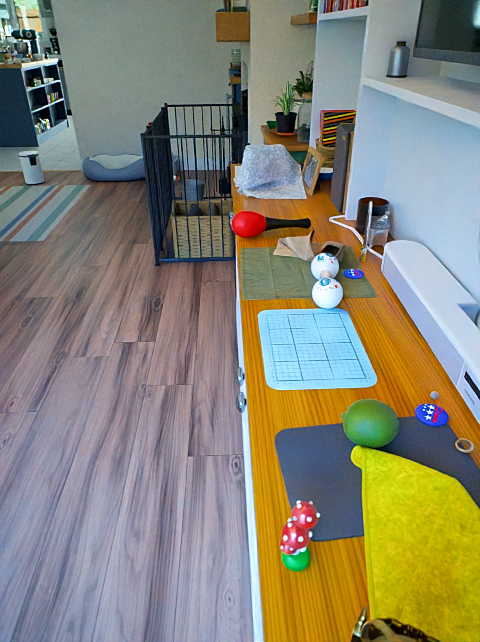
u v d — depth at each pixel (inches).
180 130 181.90
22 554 50.42
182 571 48.68
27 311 94.41
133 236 128.57
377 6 42.65
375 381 28.76
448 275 35.18
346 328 33.89
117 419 67.87
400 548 19.48
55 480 58.71
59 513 54.68
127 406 70.21
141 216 142.45
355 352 31.36
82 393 72.82
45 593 46.89
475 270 32.82
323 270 38.53
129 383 74.80
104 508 55.20
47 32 312.30
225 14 86.64
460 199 34.64
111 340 85.28
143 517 54.13
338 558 19.24
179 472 59.62
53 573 48.62
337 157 54.74
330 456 23.66
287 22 86.36
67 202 154.42
